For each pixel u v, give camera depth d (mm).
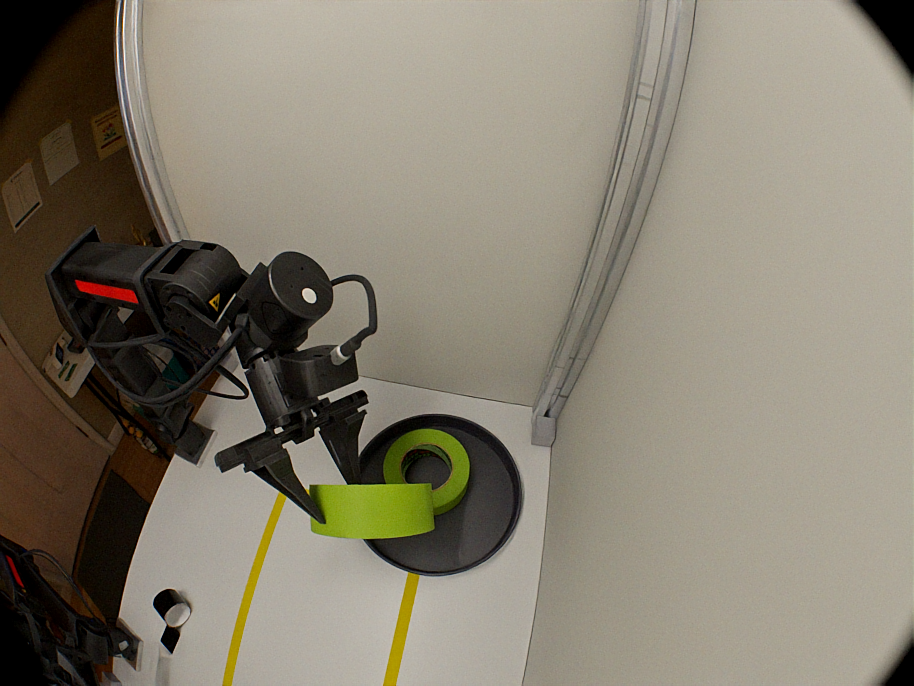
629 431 256
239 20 162
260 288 210
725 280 146
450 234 374
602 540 251
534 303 430
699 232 174
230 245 431
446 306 462
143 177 290
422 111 266
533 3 163
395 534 256
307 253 427
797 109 61
